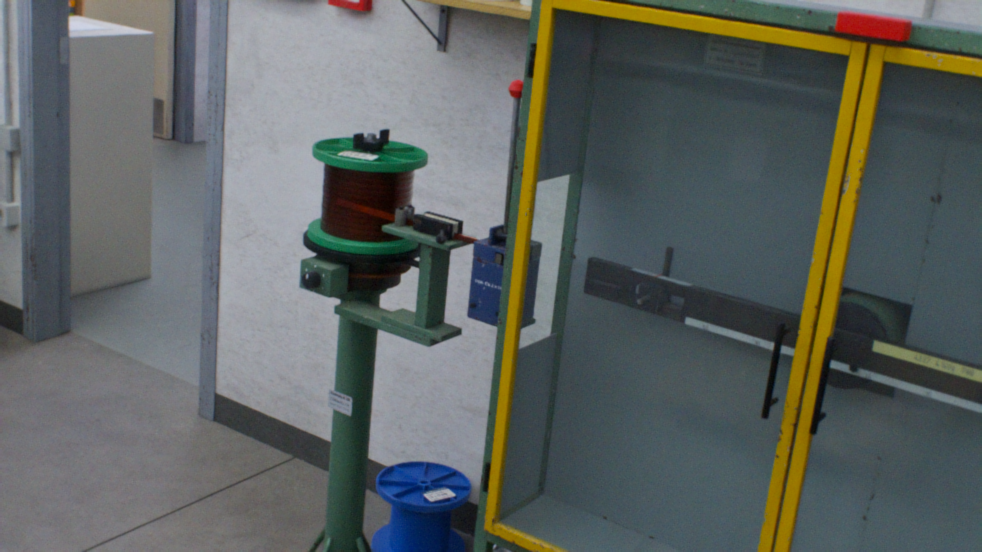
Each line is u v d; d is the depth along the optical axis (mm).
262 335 3693
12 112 4189
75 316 4644
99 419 3830
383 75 3231
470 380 3265
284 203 3532
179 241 5675
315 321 3553
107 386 4070
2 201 4281
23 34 4061
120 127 4819
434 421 3366
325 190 2631
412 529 3170
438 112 3151
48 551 3090
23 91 4121
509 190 2270
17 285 4373
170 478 3513
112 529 3219
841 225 1855
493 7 2720
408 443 3438
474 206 3144
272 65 3452
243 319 3728
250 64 3501
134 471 3532
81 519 3252
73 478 3458
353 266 2643
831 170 1847
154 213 6074
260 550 3193
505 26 2984
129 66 4780
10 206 4245
